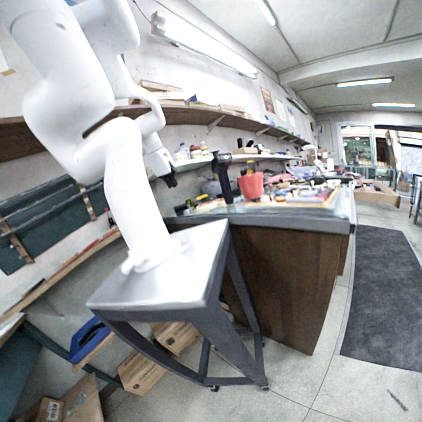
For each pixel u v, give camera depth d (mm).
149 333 775
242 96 981
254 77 893
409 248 1157
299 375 595
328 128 3393
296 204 327
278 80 1363
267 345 792
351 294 950
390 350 512
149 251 237
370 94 1438
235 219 403
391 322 647
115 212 186
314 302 434
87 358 284
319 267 355
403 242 1278
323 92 1838
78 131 84
